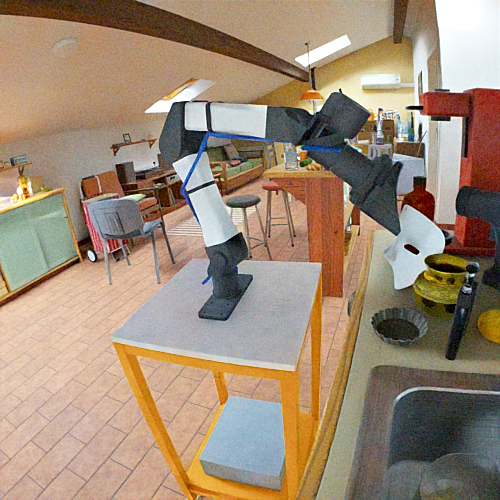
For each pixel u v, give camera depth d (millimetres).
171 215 4913
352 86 6184
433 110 653
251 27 3158
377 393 394
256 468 838
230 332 631
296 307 694
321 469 305
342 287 2250
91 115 3527
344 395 404
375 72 5890
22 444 1184
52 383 1613
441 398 383
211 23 2712
